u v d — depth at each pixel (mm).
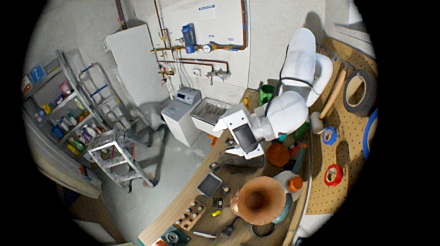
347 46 140
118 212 623
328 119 249
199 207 268
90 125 1212
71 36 708
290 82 179
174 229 214
